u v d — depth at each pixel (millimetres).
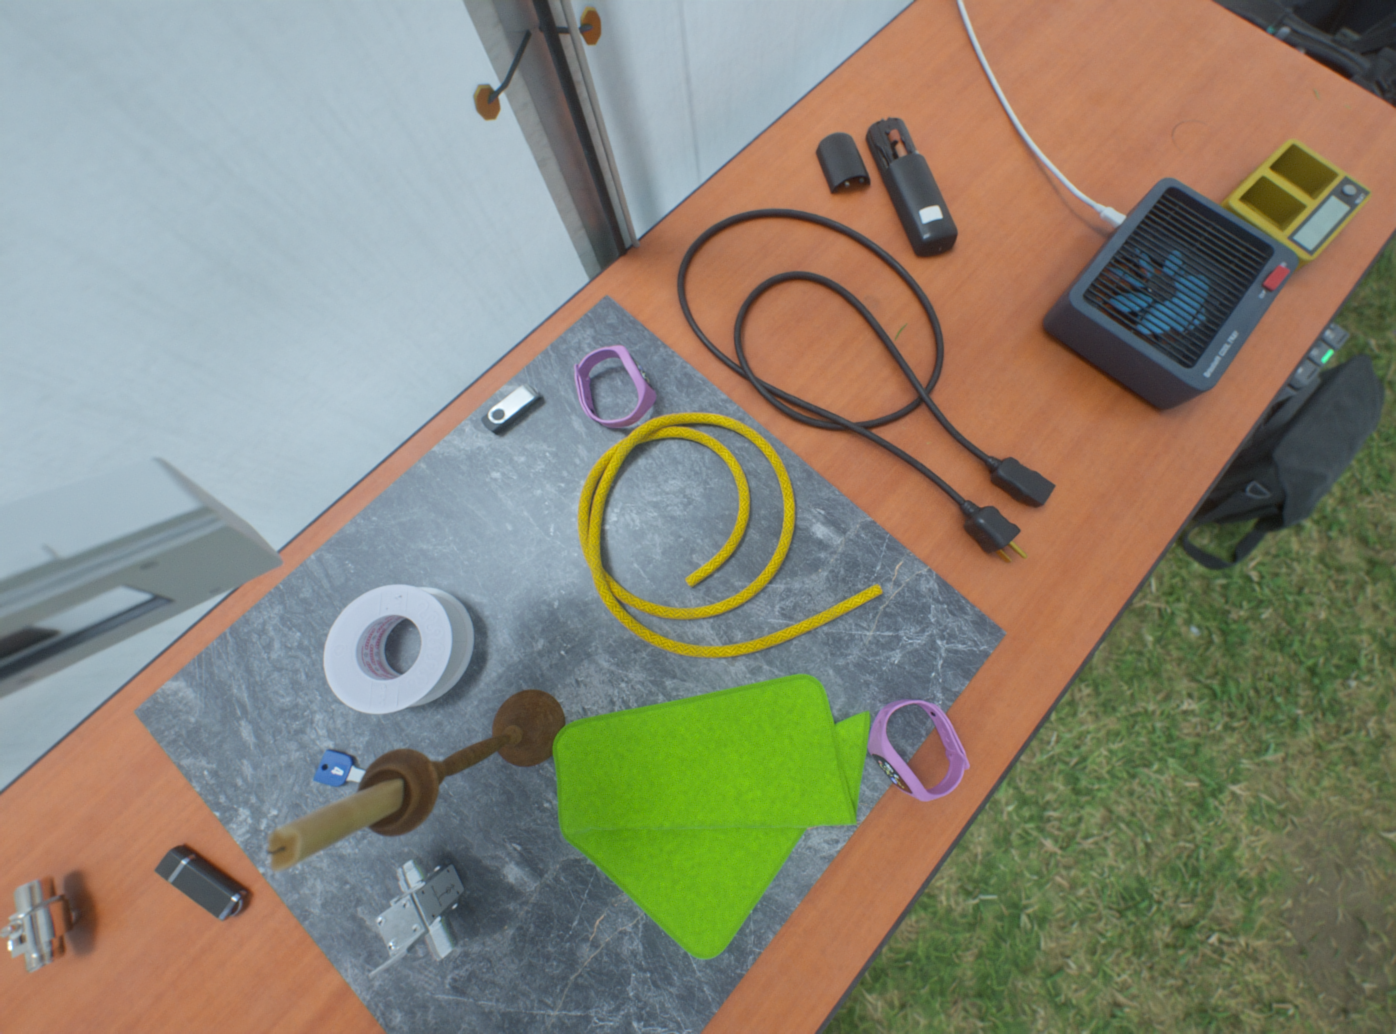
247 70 219
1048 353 423
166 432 289
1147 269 400
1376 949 965
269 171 247
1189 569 1134
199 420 298
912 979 946
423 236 325
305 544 377
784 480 380
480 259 368
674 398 405
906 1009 925
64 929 308
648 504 385
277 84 229
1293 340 429
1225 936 956
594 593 369
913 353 421
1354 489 1184
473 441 395
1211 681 1065
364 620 335
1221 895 974
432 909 293
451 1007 309
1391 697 1076
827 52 507
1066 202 459
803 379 414
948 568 379
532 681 354
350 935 317
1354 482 1188
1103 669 1081
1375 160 475
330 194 272
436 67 269
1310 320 434
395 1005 309
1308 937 971
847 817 328
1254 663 1079
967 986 945
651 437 389
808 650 361
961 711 356
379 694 324
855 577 374
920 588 373
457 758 255
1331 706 1070
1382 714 1068
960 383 415
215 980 313
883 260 442
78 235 214
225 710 347
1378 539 1156
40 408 242
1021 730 354
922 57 497
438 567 371
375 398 381
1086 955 959
